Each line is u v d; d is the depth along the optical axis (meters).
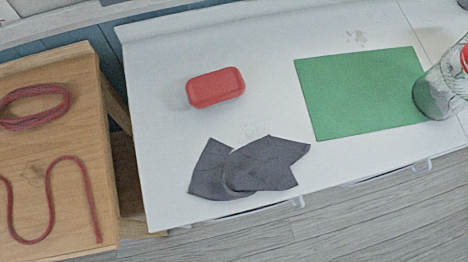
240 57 0.973
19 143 0.874
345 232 1.653
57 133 0.887
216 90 0.860
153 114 0.902
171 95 0.924
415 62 0.977
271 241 1.636
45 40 0.904
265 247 1.624
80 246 0.778
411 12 1.061
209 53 0.977
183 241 1.629
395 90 0.937
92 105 0.920
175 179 0.836
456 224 1.661
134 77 0.944
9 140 0.877
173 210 0.808
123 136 1.600
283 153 0.861
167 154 0.860
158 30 0.970
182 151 0.864
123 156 1.562
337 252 1.616
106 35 0.970
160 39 0.994
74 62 0.974
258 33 1.007
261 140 0.873
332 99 0.922
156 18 0.926
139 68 0.955
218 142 0.872
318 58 0.972
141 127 0.887
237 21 1.023
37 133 0.886
